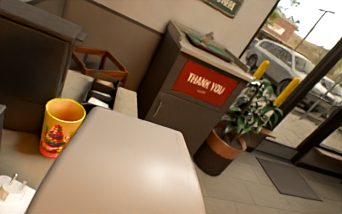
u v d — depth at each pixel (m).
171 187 0.103
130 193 0.092
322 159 3.412
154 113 1.616
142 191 0.095
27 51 0.389
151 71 1.893
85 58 1.656
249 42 2.049
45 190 0.078
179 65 1.411
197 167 2.184
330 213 2.685
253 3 1.822
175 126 1.726
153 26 1.811
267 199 2.299
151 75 1.849
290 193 2.605
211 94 1.594
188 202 0.102
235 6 1.801
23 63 0.401
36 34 0.375
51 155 0.473
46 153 0.469
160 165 0.108
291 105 2.628
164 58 1.637
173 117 1.667
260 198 2.255
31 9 0.404
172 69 1.421
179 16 1.795
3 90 0.426
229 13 1.827
